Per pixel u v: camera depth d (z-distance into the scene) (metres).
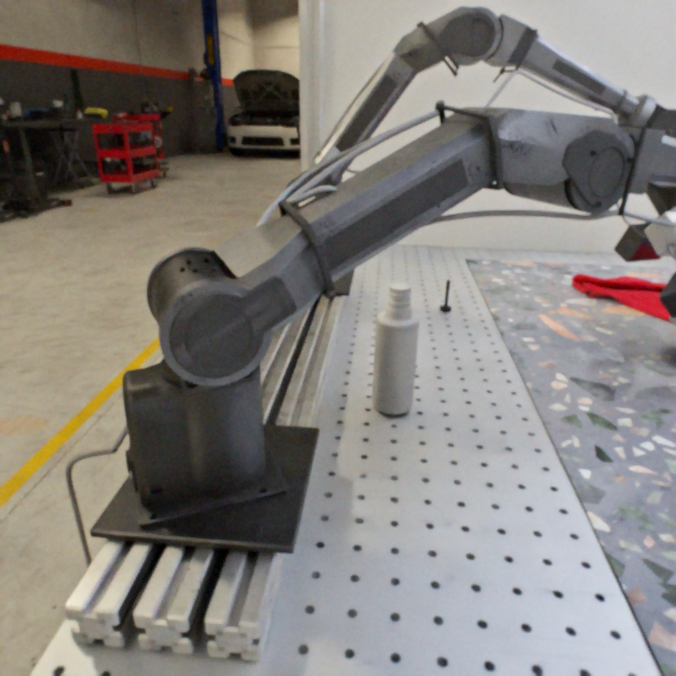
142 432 0.310
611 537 0.366
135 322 2.781
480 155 0.332
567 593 0.326
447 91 1.002
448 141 0.326
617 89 0.640
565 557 0.352
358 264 0.330
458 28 0.610
